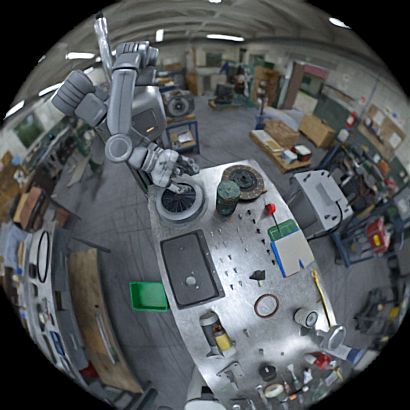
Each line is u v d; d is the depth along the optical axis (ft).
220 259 1.610
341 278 3.324
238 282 1.480
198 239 1.574
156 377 1.587
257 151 7.070
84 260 3.081
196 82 11.892
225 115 9.786
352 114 4.131
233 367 0.788
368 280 2.801
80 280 2.667
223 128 8.426
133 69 0.518
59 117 6.285
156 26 4.869
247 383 0.594
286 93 10.000
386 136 2.314
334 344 0.521
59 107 0.300
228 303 1.341
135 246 4.341
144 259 4.116
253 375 0.682
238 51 10.781
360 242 3.276
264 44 6.731
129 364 1.723
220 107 10.252
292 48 4.737
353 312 2.233
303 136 8.757
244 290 1.422
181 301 1.176
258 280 1.389
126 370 1.203
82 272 2.839
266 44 6.541
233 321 1.209
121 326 2.665
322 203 2.080
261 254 1.657
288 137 6.214
